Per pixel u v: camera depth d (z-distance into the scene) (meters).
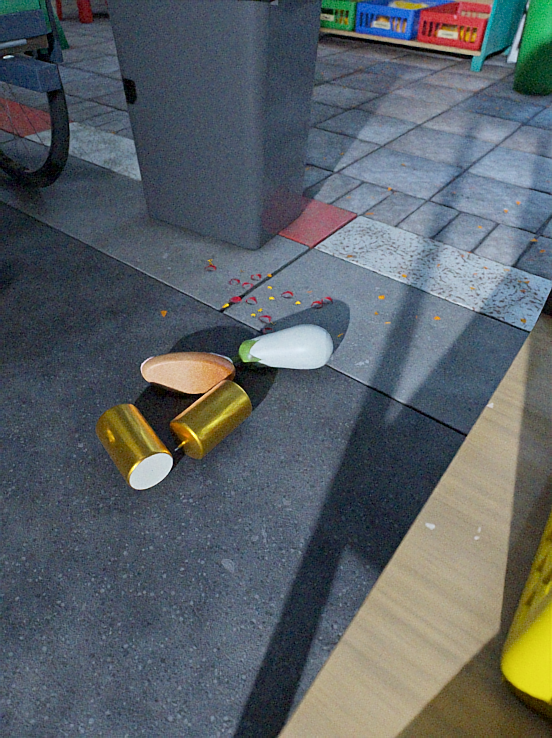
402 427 0.784
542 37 2.068
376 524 0.661
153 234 1.223
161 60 0.981
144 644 0.549
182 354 0.805
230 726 0.495
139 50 0.993
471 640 0.372
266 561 0.622
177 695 0.514
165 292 1.043
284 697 0.514
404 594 0.397
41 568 0.610
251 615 0.574
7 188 1.413
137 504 0.678
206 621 0.568
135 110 1.092
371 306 1.016
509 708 0.340
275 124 1.015
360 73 2.440
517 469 0.487
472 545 0.428
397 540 0.644
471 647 0.368
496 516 0.449
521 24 2.595
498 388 0.568
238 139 1.000
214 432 0.708
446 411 0.809
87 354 0.899
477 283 1.084
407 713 0.337
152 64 0.997
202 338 0.936
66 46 1.065
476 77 2.442
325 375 0.867
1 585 0.594
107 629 0.560
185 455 0.739
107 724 0.494
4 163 1.427
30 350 0.905
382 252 1.174
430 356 0.907
